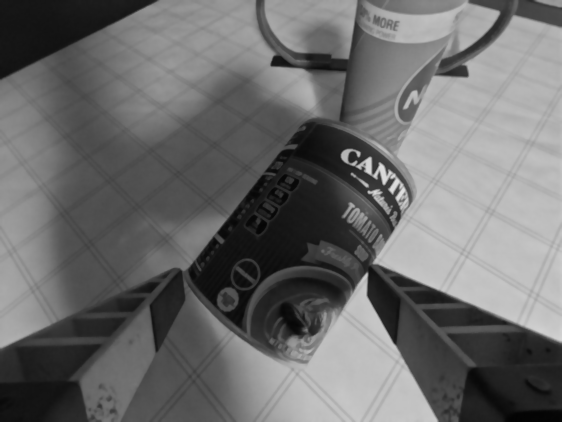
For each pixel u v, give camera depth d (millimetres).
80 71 436
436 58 179
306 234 124
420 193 283
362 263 136
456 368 74
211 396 205
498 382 66
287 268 121
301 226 125
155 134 352
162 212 291
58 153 346
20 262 272
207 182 307
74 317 95
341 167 131
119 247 273
